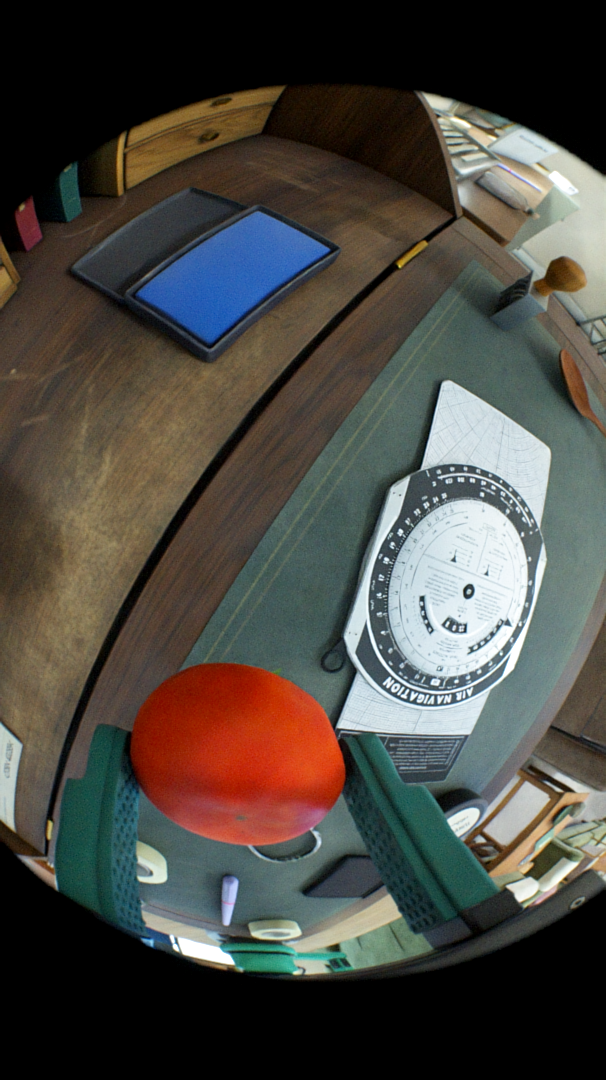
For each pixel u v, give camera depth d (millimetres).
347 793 84
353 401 190
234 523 174
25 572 141
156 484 163
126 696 158
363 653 189
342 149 174
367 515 193
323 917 194
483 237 225
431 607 198
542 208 581
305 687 185
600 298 1072
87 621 153
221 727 65
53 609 146
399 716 198
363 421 191
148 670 162
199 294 151
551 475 234
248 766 62
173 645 166
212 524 172
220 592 173
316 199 180
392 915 362
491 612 211
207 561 171
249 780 61
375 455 193
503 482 213
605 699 940
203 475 177
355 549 191
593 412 242
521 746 239
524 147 242
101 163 72
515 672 228
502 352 221
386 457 195
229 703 70
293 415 181
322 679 188
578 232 786
